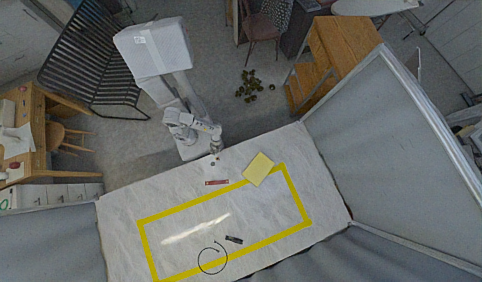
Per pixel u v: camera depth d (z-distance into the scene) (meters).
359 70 0.532
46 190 1.093
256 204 0.943
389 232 0.658
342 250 0.744
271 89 2.012
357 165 0.741
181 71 0.586
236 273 0.838
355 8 1.323
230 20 2.122
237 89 2.042
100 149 1.832
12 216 0.539
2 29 1.589
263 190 0.965
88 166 1.774
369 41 1.041
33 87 1.258
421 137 0.423
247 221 0.916
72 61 1.445
